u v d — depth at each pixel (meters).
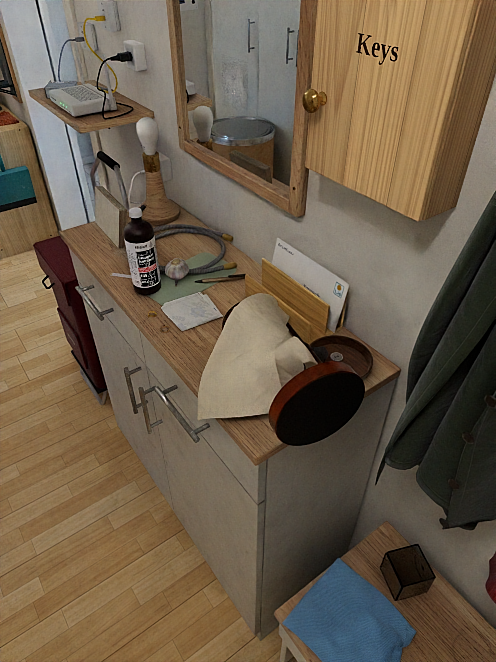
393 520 1.218
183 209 1.473
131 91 1.501
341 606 1.060
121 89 1.555
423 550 1.161
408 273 0.868
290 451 0.870
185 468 1.270
